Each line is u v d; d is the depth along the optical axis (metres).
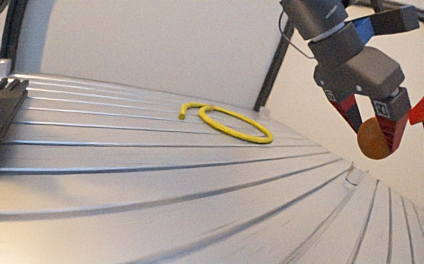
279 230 0.196
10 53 0.286
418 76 0.491
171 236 0.145
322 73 0.218
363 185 0.467
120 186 0.175
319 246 0.186
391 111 0.145
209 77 0.761
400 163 0.548
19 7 0.252
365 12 0.618
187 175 0.240
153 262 0.128
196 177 0.243
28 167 0.134
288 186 0.308
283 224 0.209
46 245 0.088
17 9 0.250
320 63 0.193
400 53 0.535
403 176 0.535
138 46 0.538
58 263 0.082
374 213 0.313
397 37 0.535
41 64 0.379
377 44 0.601
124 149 0.239
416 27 0.121
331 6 0.146
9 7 0.234
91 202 0.141
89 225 0.121
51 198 0.122
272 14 0.794
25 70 0.354
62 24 0.370
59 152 0.176
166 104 0.518
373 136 0.208
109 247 0.113
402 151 0.545
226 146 0.391
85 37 0.428
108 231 0.124
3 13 0.279
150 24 0.526
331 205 0.292
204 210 0.190
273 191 0.276
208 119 0.473
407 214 0.366
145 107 0.430
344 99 0.239
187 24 0.598
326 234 0.211
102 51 0.478
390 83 0.135
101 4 0.410
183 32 0.604
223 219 0.187
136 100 0.458
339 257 0.174
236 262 0.141
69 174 0.164
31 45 0.338
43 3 0.308
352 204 0.322
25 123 0.191
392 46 0.556
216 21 0.655
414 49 0.490
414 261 0.185
